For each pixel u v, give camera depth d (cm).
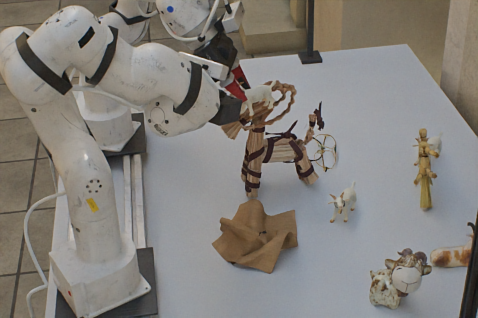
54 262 133.4
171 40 415.1
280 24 400.2
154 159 180.8
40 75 108.9
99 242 128.8
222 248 152.5
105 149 176.2
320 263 148.3
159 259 151.2
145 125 193.9
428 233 154.5
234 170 175.7
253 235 147.9
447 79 209.0
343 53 223.2
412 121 190.4
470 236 143.8
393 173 172.3
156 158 181.1
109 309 133.5
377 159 177.1
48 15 450.5
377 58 219.6
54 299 143.4
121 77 115.1
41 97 111.0
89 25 109.9
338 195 166.3
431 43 330.5
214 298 141.5
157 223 160.7
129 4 168.9
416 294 140.3
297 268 147.4
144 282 138.3
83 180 121.5
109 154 174.9
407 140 183.3
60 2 466.6
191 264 149.6
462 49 196.6
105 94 116.2
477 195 164.3
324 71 214.3
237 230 148.7
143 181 173.5
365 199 164.7
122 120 175.4
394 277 132.6
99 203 124.7
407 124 189.3
